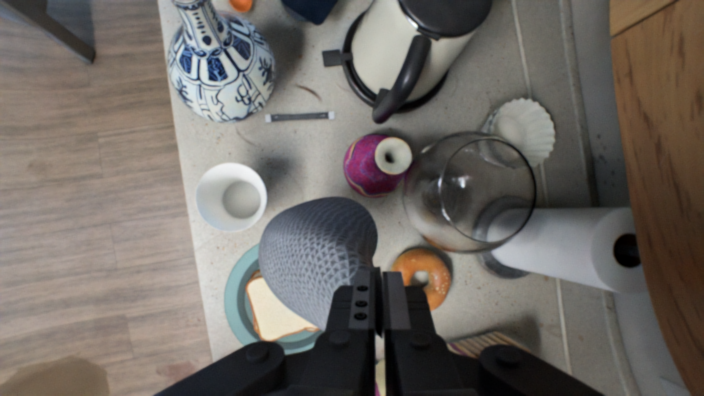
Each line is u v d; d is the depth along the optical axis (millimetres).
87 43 1409
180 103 577
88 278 1397
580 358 628
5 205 1366
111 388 1402
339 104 610
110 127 1416
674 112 135
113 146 1416
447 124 634
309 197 601
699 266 137
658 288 150
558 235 460
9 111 1374
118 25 1424
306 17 545
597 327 581
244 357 83
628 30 147
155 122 1439
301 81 602
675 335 150
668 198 140
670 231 142
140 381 1416
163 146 1442
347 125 611
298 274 218
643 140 145
